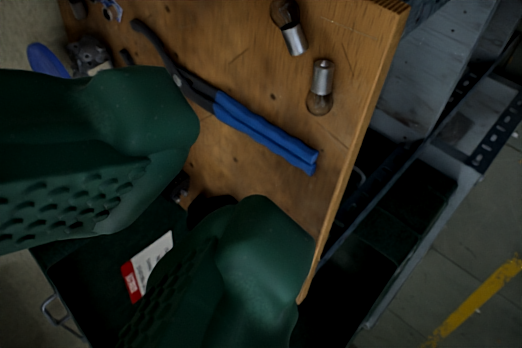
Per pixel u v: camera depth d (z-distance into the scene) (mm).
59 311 1064
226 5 389
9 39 606
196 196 662
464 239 1526
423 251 1090
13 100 62
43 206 63
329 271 1437
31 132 59
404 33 350
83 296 959
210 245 68
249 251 65
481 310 1665
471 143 1185
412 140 821
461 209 1462
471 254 1543
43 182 57
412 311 1963
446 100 744
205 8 411
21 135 57
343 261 1349
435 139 908
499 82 1046
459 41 661
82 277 914
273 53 383
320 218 475
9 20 592
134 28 496
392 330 2161
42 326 1044
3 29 592
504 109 1073
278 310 68
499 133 929
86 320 1028
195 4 417
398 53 740
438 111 750
